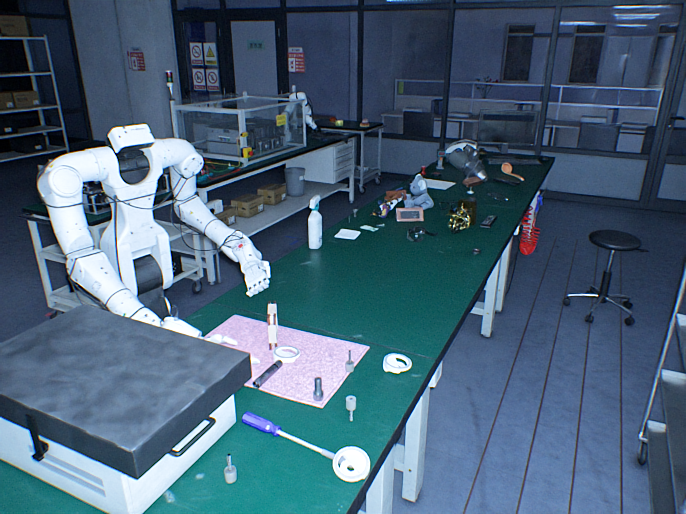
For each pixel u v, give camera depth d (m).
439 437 2.470
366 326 1.839
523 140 4.589
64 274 4.170
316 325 1.843
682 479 1.642
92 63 8.794
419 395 1.520
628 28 9.540
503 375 2.937
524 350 3.179
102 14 8.345
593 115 7.151
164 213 5.676
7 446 1.193
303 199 5.427
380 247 2.555
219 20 7.467
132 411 1.045
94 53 8.699
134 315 1.517
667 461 2.066
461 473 2.264
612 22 9.614
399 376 1.564
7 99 7.567
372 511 1.675
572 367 3.015
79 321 1.380
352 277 2.224
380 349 1.701
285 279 2.201
